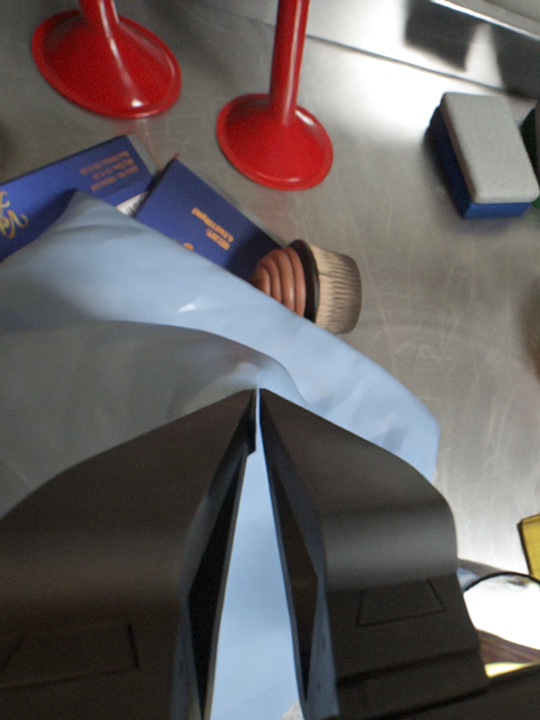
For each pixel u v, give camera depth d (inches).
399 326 15.53
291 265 12.03
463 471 15.64
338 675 2.32
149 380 5.80
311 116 15.24
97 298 8.79
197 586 3.51
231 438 3.56
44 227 9.46
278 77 12.16
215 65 14.19
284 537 4.00
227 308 10.50
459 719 2.39
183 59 13.76
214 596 3.51
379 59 17.17
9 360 6.43
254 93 14.45
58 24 11.95
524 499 16.55
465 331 16.71
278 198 14.38
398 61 17.57
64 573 2.06
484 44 17.53
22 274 7.94
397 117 17.07
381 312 15.32
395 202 16.35
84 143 12.11
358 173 15.87
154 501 2.53
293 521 4.12
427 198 17.02
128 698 1.98
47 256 8.32
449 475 15.37
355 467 3.35
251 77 14.68
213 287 10.33
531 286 18.56
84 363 6.39
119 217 9.37
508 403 17.00
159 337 6.31
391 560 2.77
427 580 2.91
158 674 2.08
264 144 13.69
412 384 15.36
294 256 12.10
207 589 3.53
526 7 17.40
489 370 16.88
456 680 2.51
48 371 6.41
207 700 3.31
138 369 6.09
